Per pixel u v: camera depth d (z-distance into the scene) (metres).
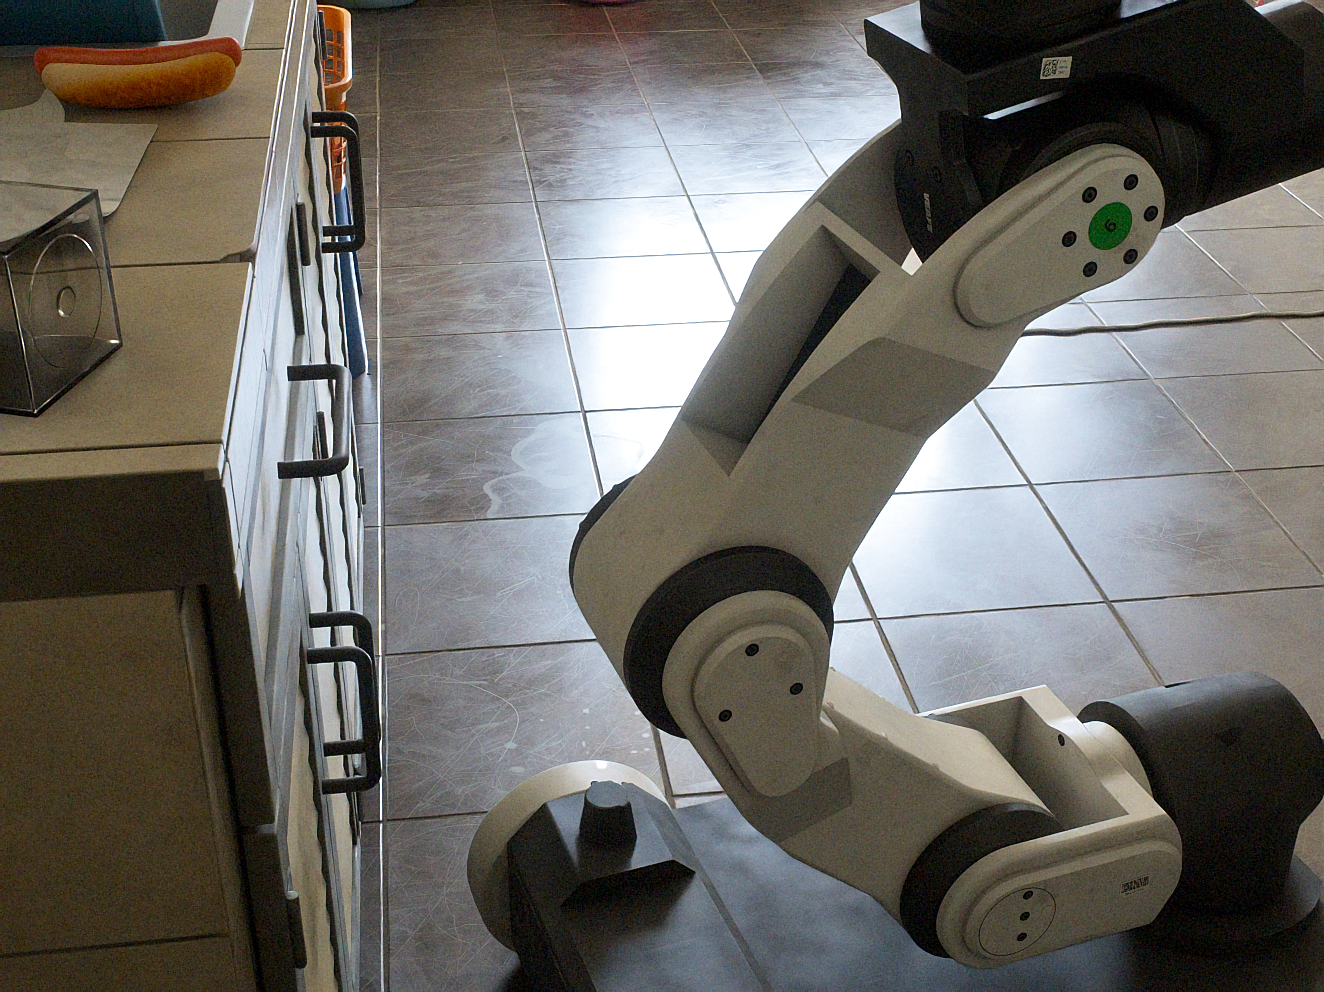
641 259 3.131
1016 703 1.441
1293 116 1.066
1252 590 2.201
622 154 3.626
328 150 1.833
